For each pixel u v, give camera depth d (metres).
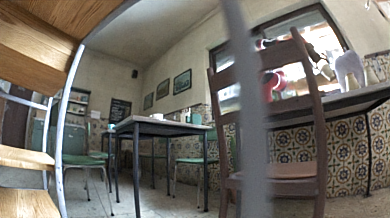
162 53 3.356
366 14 0.502
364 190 0.508
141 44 3.068
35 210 0.205
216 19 2.183
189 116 1.297
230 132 1.679
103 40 2.678
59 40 0.313
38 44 0.234
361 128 0.666
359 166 0.617
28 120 1.589
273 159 1.254
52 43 0.288
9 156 0.150
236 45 0.119
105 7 0.296
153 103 3.233
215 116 0.527
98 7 0.287
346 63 0.574
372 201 0.332
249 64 0.111
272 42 0.928
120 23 2.309
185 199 1.357
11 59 0.166
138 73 3.988
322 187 0.236
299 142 1.100
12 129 1.213
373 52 0.543
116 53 3.255
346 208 0.477
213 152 1.805
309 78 0.285
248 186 0.091
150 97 3.389
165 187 1.813
